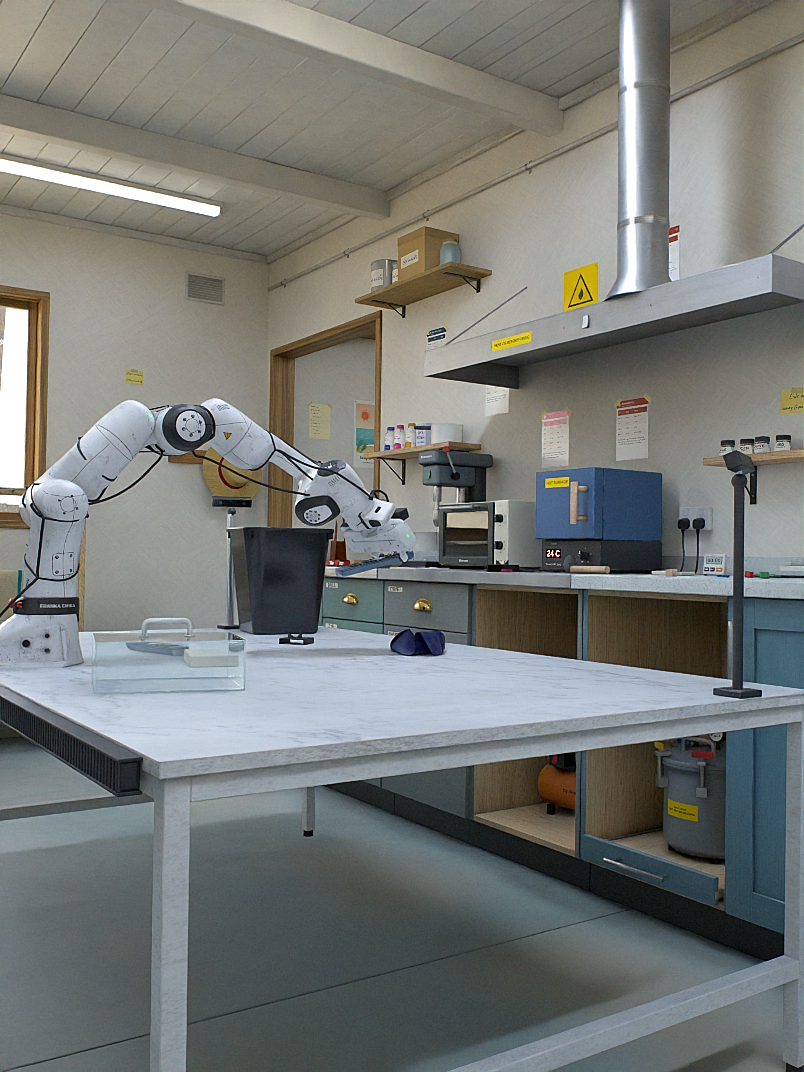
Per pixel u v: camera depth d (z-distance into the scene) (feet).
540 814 10.574
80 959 7.547
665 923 8.489
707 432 10.540
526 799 10.932
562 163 12.491
